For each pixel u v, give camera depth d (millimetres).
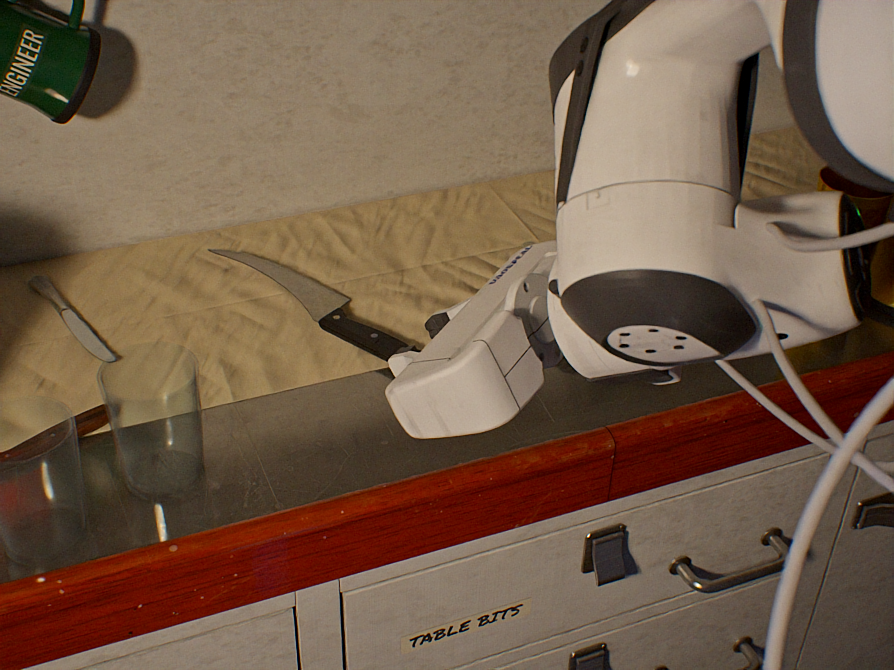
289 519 824
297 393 997
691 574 1024
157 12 1069
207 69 1118
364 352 1046
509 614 983
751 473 1005
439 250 1194
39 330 1063
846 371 982
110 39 1066
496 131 1287
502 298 761
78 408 972
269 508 881
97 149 1120
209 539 806
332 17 1138
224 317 1087
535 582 972
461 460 931
